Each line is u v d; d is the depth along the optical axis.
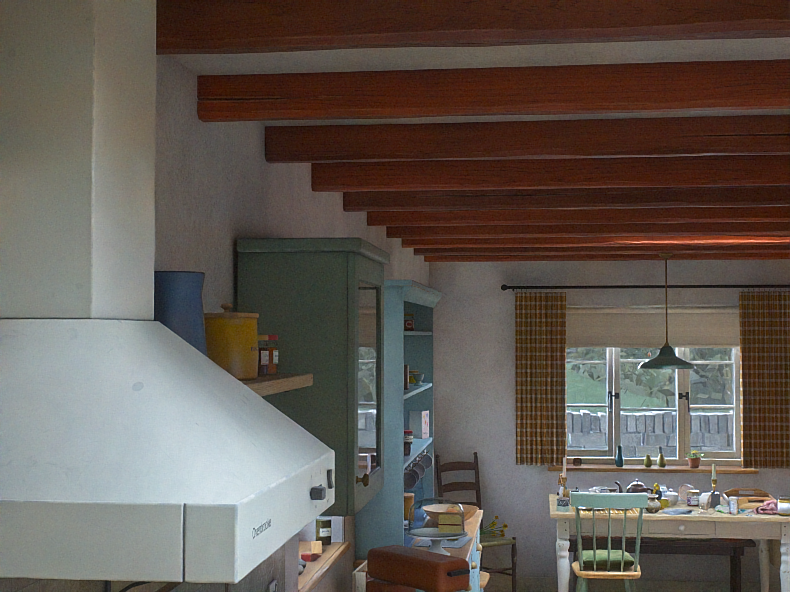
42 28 1.485
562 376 8.290
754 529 7.012
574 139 3.299
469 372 8.455
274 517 1.421
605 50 2.499
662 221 5.275
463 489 8.271
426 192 4.727
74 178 1.472
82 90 1.475
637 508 7.298
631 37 1.988
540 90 2.642
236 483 1.317
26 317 1.473
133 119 1.616
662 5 1.963
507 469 8.397
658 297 8.312
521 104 2.646
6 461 1.319
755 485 8.184
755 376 8.112
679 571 8.223
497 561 8.381
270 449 1.557
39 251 1.474
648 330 8.433
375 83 2.686
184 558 1.254
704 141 3.256
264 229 3.410
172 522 1.256
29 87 1.484
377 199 4.750
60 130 1.477
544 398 8.260
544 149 3.311
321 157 3.390
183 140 2.634
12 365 1.417
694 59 2.582
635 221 5.286
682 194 4.604
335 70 2.682
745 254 7.879
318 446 1.787
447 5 2.007
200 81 2.735
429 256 8.136
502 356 8.430
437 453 8.462
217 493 1.263
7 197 1.482
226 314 2.406
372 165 4.082
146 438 1.323
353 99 2.691
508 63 2.617
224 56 2.547
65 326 1.453
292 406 3.017
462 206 4.713
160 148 2.473
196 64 2.624
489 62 2.607
